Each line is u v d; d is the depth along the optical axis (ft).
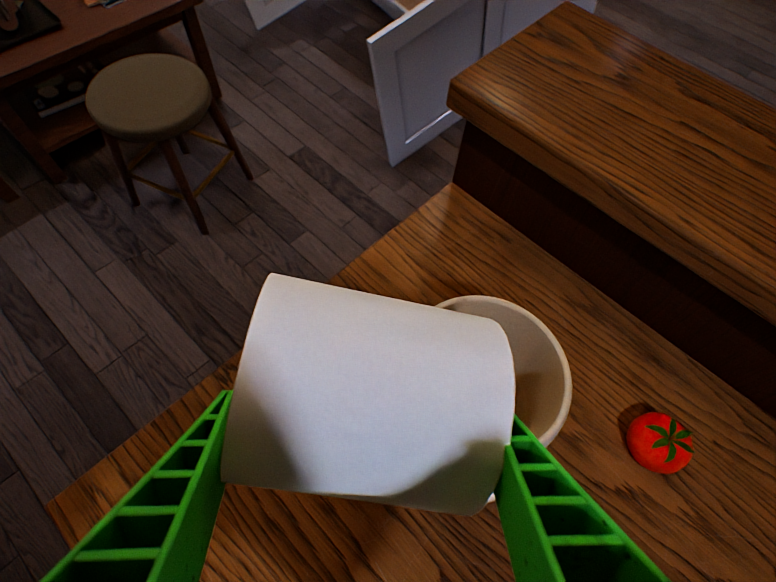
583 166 1.417
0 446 4.297
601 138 1.469
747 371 1.665
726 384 1.753
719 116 1.543
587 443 1.622
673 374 1.760
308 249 5.478
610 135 1.478
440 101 5.815
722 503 1.552
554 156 1.465
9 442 4.317
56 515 1.440
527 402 1.559
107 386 4.601
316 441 0.423
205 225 5.409
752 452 1.637
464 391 0.448
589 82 1.596
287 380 0.417
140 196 5.720
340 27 7.520
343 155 6.213
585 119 1.507
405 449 0.435
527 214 1.951
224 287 5.184
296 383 0.418
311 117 6.521
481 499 0.467
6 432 4.357
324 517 1.471
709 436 1.656
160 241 5.426
